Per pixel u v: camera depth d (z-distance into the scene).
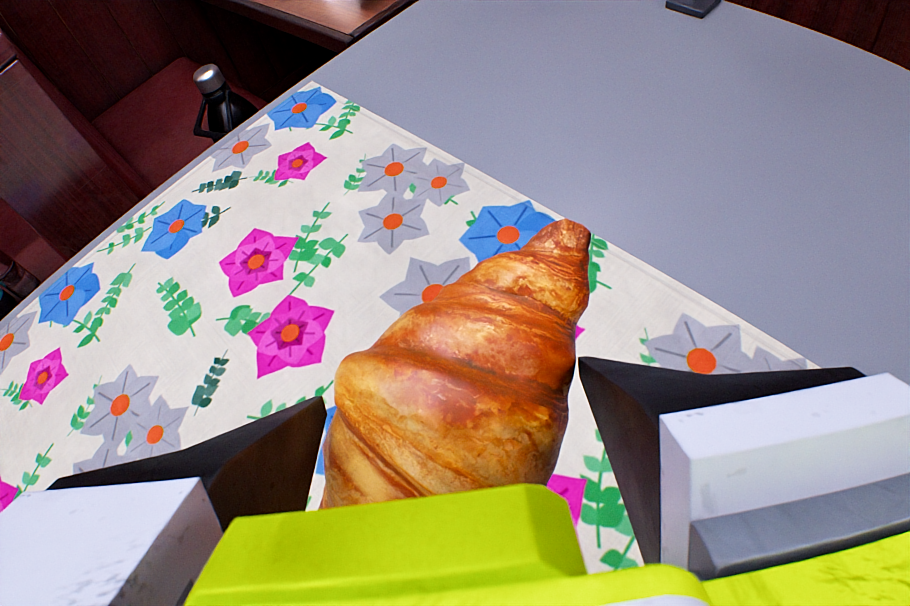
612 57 0.646
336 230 0.568
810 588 0.052
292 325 0.508
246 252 0.576
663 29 0.662
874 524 0.056
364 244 0.549
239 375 0.488
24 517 0.073
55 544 0.065
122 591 0.056
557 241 0.134
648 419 0.077
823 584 0.052
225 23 1.740
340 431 0.131
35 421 0.506
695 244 0.473
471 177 0.573
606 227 0.502
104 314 0.569
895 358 0.379
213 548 0.077
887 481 0.062
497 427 0.113
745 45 0.617
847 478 0.063
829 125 0.521
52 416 0.505
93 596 0.055
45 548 0.064
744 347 0.410
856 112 0.525
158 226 0.633
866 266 0.426
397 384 0.119
